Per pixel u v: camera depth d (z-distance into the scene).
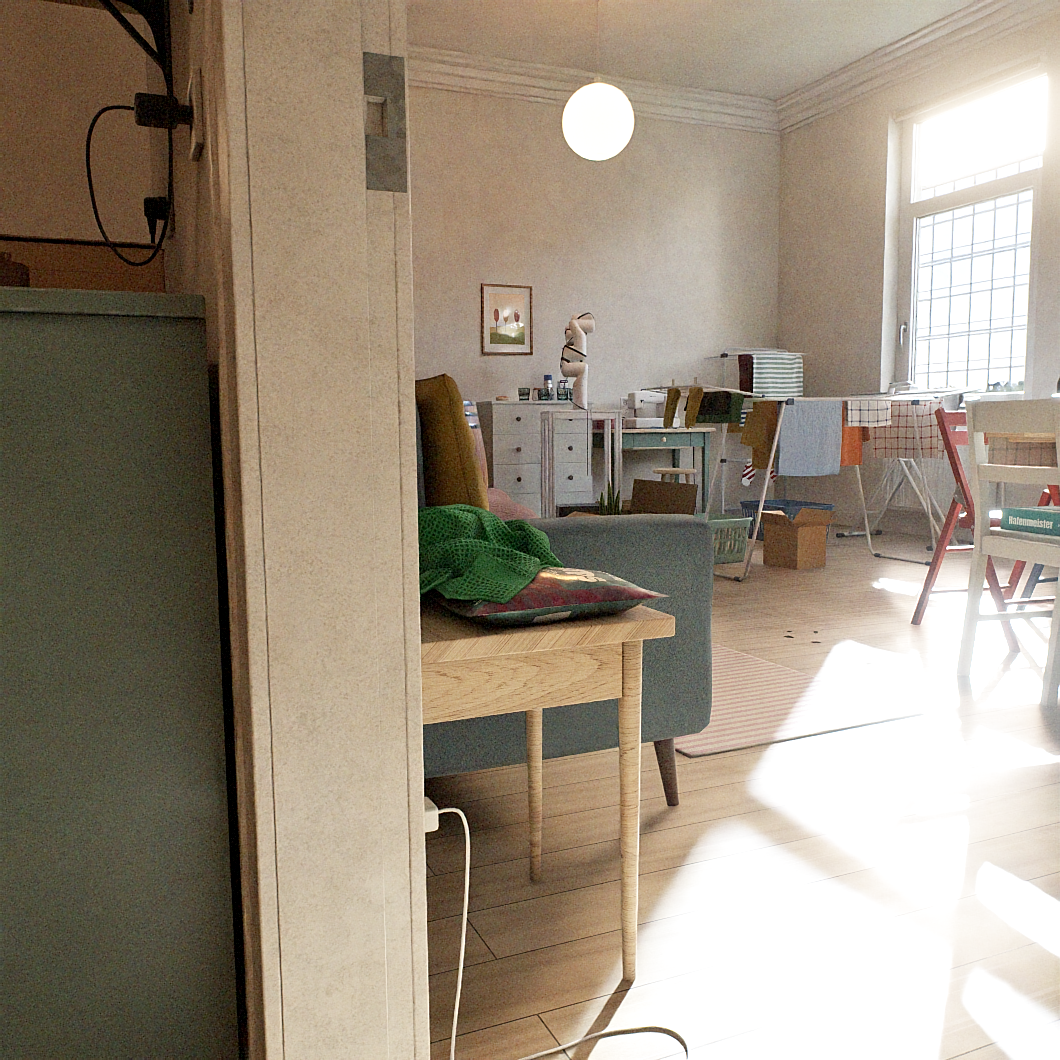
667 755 1.950
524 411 6.663
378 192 0.813
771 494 8.156
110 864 0.947
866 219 7.021
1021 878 1.642
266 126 0.762
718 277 7.743
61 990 0.940
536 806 1.627
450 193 6.801
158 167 1.814
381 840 0.857
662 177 7.456
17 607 0.893
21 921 0.920
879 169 6.880
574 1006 1.292
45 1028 0.938
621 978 1.356
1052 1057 1.179
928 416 5.177
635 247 7.421
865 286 7.066
